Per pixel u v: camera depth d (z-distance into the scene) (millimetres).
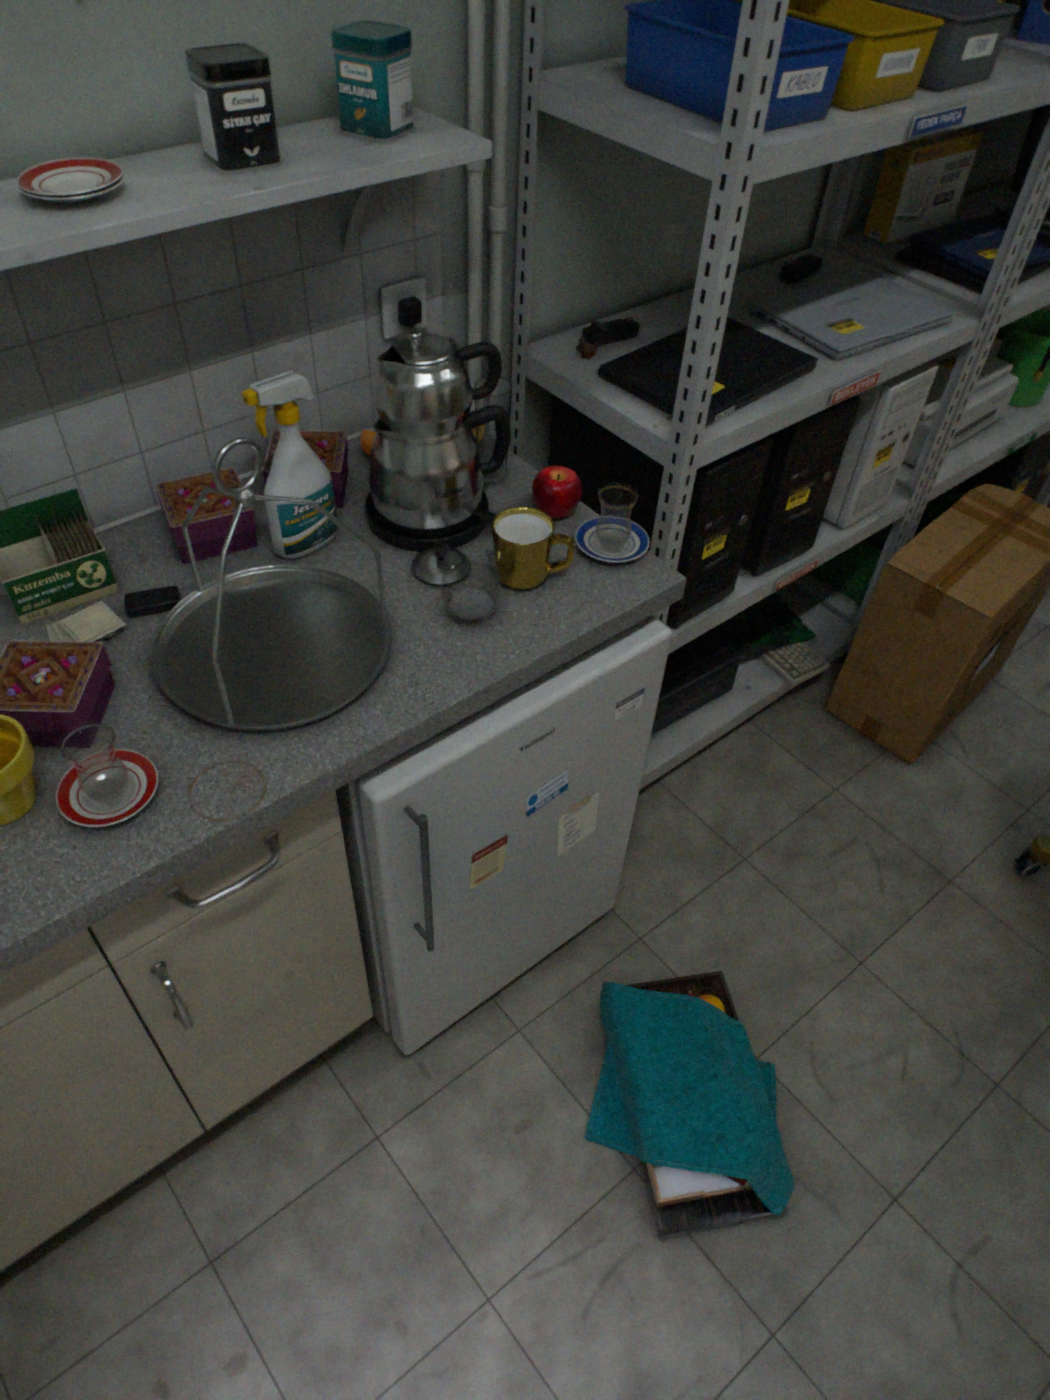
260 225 1325
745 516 1804
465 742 1284
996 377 2393
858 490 2064
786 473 1827
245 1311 1535
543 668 1317
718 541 1793
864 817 2274
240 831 1105
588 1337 1530
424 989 1653
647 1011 1805
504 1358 1506
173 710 1202
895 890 2137
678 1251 1622
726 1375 1502
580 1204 1667
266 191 1108
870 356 1787
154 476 1452
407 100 1238
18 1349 1484
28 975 1079
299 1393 1463
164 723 1187
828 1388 1494
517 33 1406
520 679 1296
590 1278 1589
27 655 1164
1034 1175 1728
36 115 1088
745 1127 1657
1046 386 2539
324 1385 1472
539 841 1593
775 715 2490
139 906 1132
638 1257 1613
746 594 1981
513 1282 1580
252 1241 1605
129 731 1176
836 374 1733
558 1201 1669
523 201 1556
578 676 1377
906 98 1427
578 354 1743
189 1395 1455
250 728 1174
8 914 998
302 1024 1573
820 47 1238
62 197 1033
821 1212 1673
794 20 1315
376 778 1235
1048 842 2125
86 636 1260
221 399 1447
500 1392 1475
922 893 2134
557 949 2004
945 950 2038
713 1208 1665
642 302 1924
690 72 1295
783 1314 1563
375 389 1324
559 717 1386
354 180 1169
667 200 1801
